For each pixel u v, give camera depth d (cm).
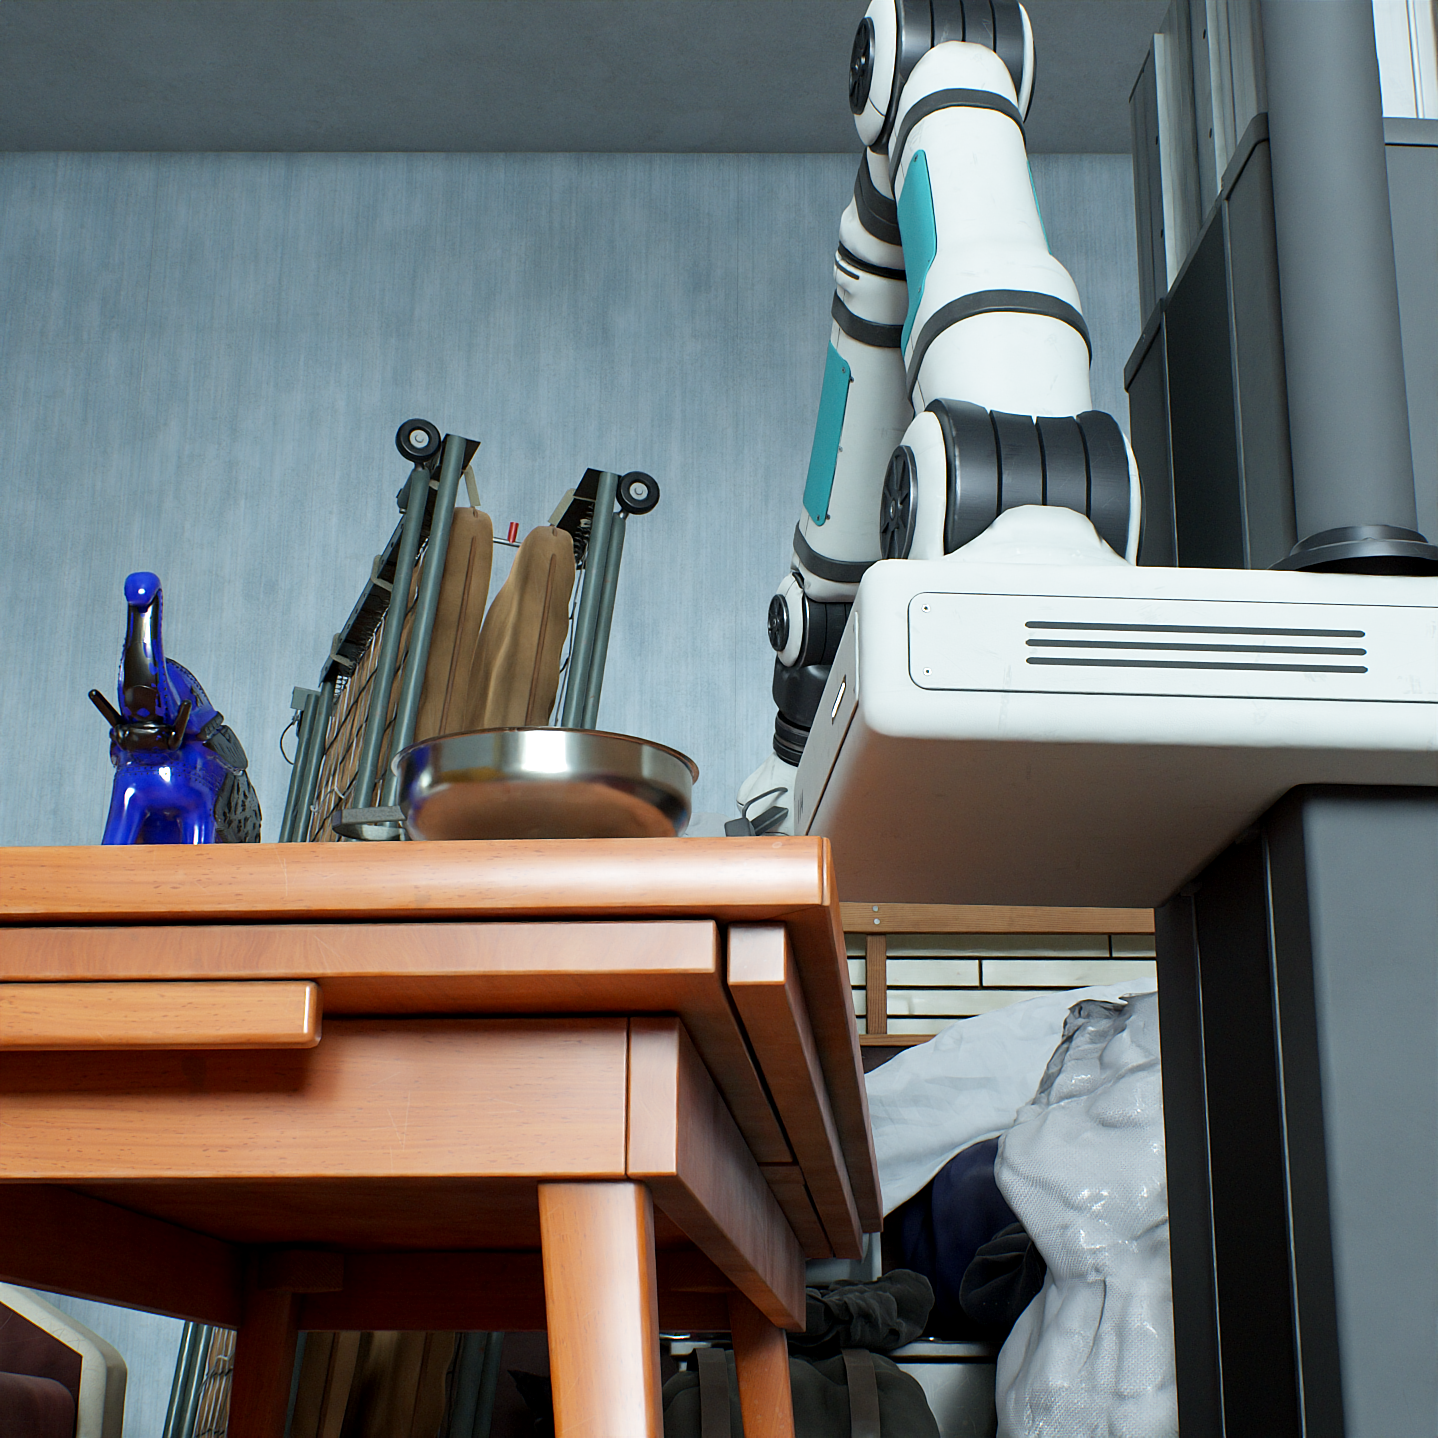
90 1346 251.4
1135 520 122.5
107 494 423.4
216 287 435.5
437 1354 246.6
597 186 441.5
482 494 423.1
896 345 156.4
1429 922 106.4
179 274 436.3
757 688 412.1
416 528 272.9
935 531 120.9
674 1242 189.8
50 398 429.0
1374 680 102.0
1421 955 105.9
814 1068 111.7
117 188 441.7
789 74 418.5
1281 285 111.2
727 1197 116.7
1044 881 125.0
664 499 422.7
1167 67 139.6
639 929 88.1
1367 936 106.0
